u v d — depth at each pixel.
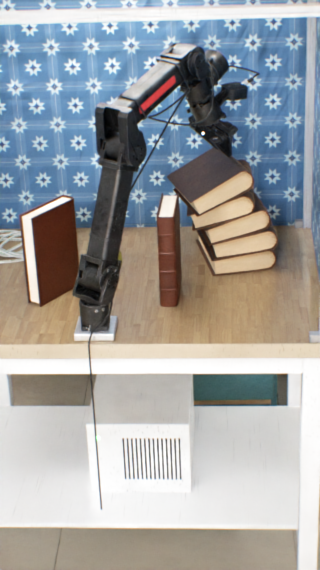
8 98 2.615
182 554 2.725
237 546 2.745
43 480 2.637
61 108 2.618
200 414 2.871
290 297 2.364
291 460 2.671
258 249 2.465
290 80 2.554
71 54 2.558
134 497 2.563
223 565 2.683
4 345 2.225
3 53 2.566
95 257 2.191
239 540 2.765
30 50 2.559
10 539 2.803
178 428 2.492
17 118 2.636
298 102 2.577
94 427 2.261
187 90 2.230
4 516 2.518
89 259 2.195
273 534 2.781
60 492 2.591
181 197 2.516
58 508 2.537
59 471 2.667
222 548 2.740
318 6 1.885
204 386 3.156
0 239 2.685
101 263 2.175
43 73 2.582
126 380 2.669
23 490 2.604
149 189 2.697
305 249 2.585
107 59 2.558
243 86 2.354
